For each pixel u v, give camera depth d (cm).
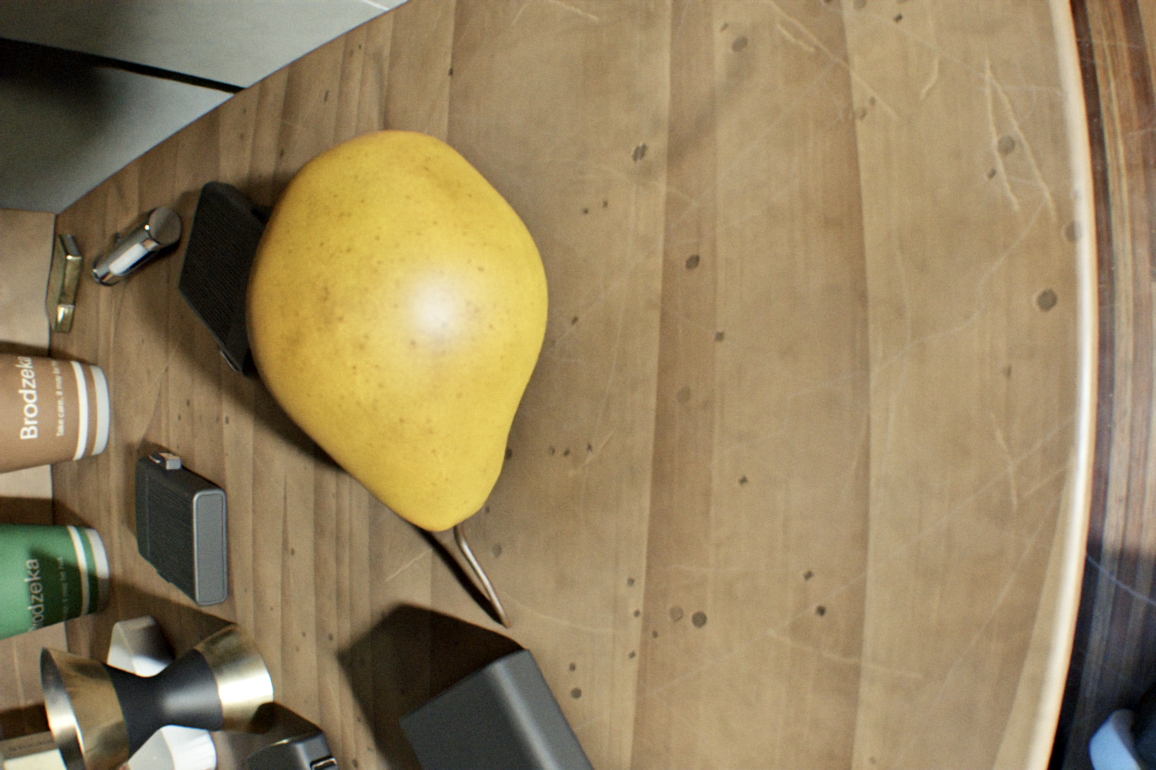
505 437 16.2
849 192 12.8
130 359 35.0
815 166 13.2
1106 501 79.0
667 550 15.4
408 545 20.6
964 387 11.7
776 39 13.6
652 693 15.6
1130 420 77.1
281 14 42.3
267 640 26.2
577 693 16.9
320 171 13.8
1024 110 10.7
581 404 16.7
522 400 17.8
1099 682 78.2
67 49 46.8
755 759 14.1
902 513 12.4
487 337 13.8
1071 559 10.5
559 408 17.1
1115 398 78.3
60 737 23.0
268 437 25.4
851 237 12.9
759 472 14.1
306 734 23.7
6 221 44.0
